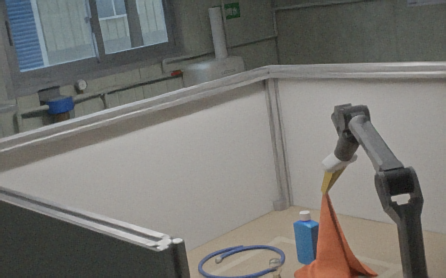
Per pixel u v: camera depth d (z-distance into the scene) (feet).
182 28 10.532
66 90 9.158
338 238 6.319
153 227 7.286
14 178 6.148
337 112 5.761
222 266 7.094
